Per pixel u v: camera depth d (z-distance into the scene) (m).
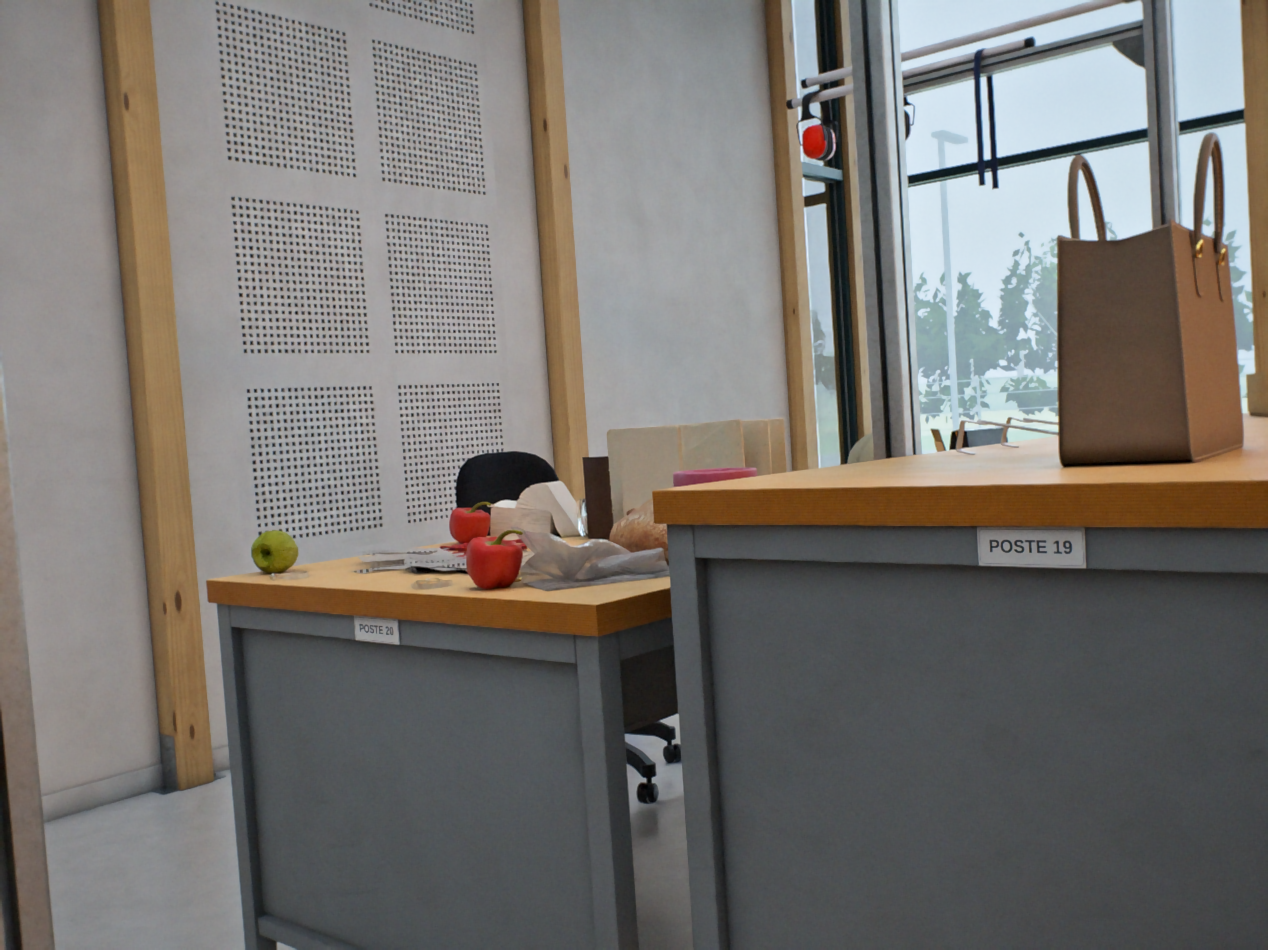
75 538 3.393
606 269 5.128
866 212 1.959
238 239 3.801
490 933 1.715
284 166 3.948
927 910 1.266
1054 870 1.173
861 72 1.945
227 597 2.038
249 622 2.019
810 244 6.889
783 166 6.087
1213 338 1.373
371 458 4.176
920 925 1.272
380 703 1.837
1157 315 1.276
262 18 3.881
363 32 4.184
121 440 3.500
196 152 3.697
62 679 3.359
